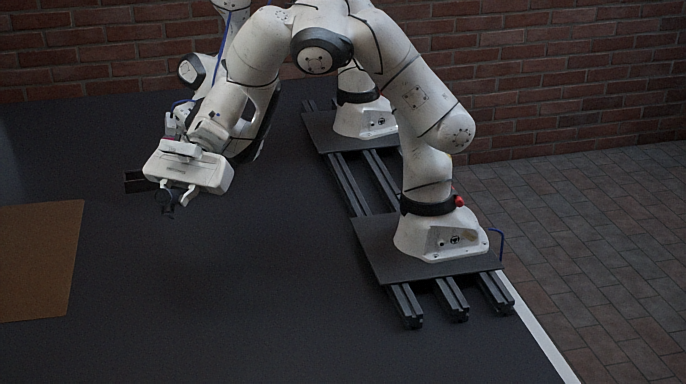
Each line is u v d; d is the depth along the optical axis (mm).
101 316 1791
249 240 2060
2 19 3107
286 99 2850
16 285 1888
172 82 3389
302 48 1566
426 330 1750
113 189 2289
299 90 2922
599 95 3938
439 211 1867
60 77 3266
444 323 1771
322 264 1967
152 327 1759
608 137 4072
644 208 3589
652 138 4139
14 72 3213
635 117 4049
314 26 1576
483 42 3646
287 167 2405
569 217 3522
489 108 3821
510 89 3801
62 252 2008
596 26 3747
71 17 3167
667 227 3452
